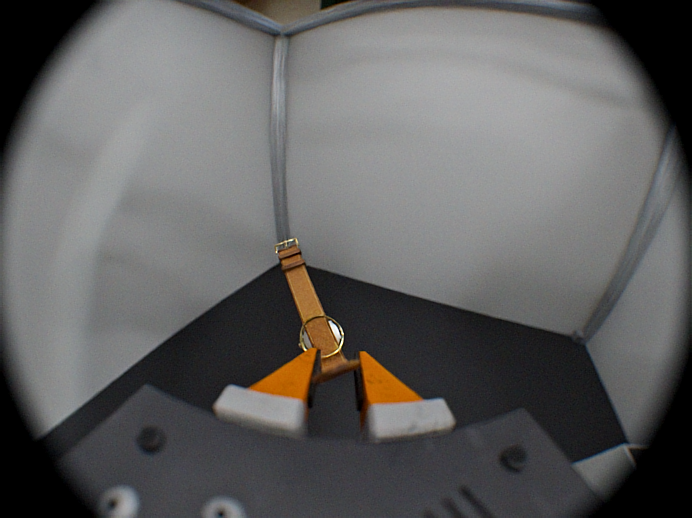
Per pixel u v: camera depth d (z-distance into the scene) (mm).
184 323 389
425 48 255
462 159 344
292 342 391
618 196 163
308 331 126
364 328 432
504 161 300
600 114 127
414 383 308
